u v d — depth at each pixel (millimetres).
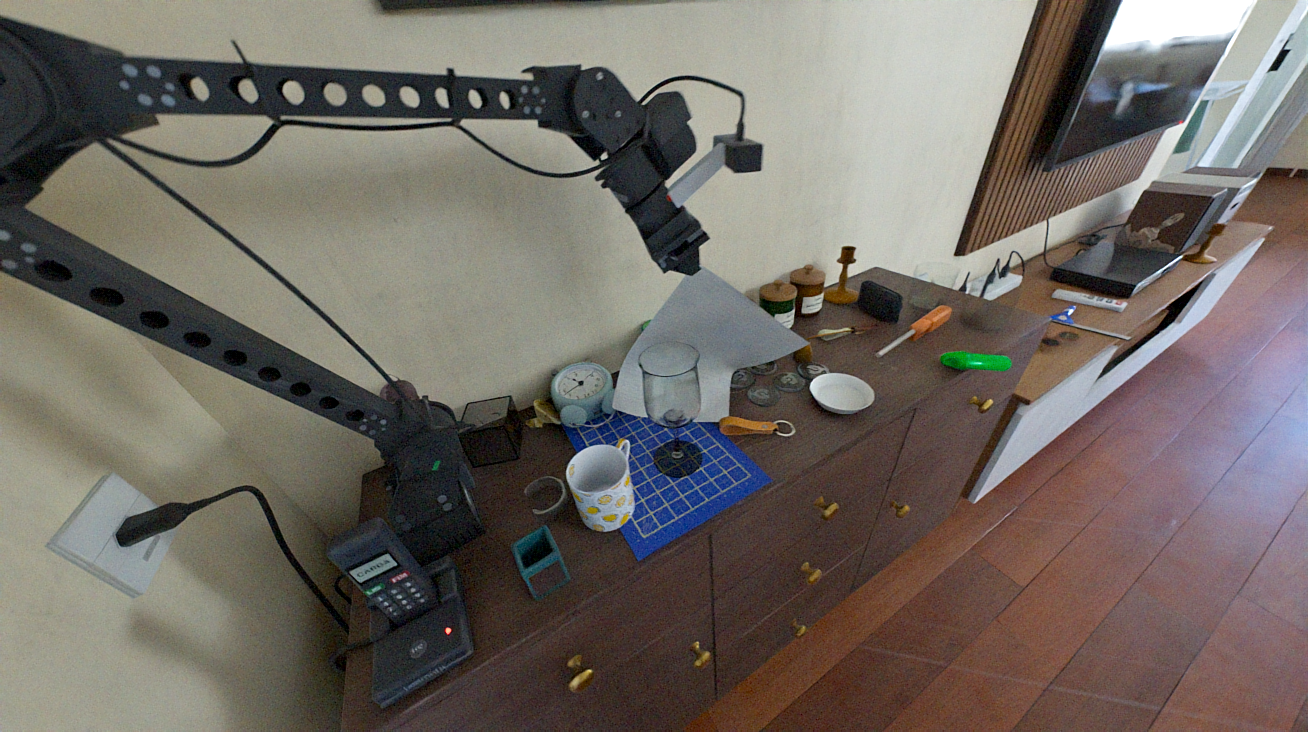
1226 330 1938
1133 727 885
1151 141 1596
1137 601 1076
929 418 739
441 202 557
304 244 507
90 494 356
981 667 999
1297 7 1949
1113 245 1498
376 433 443
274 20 414
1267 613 1023
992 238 1323
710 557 577
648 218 479
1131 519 1254
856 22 743
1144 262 1367
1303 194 3168
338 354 581
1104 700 925
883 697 974
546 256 662
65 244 284
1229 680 929
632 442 663
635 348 688
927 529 1142
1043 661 995
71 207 406
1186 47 1208
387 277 567
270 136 320
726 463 605
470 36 493
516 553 458
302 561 607
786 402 704
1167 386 1688
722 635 731
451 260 596
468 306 638
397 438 458
